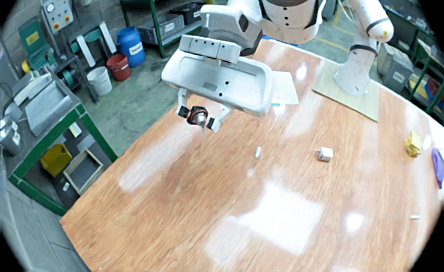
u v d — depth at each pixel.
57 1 1.036
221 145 0.599
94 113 1.879
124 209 0.473
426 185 0.408
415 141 0.479
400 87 1.693
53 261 0.408
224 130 0.636
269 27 0.312
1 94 0.932
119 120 1.780
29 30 0.994
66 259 0.506
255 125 0.643
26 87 0.809
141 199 0.493
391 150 0.532
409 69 1.454
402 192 0.422
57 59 1.614
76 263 0.551
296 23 0.261
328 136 0.596
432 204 0.352
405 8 2.259
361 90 0.697
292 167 0.535
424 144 0.522
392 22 2.763
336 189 0.475
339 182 0.487
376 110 0.653
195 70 0.323
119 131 1.688
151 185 0.521
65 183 1.074
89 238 0.409
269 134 0.616
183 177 0.535
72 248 0.636
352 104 0.679
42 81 0.856
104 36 1.826
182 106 0.328
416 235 0.312
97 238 0.412
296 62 0.895
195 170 0.548
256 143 0.597
